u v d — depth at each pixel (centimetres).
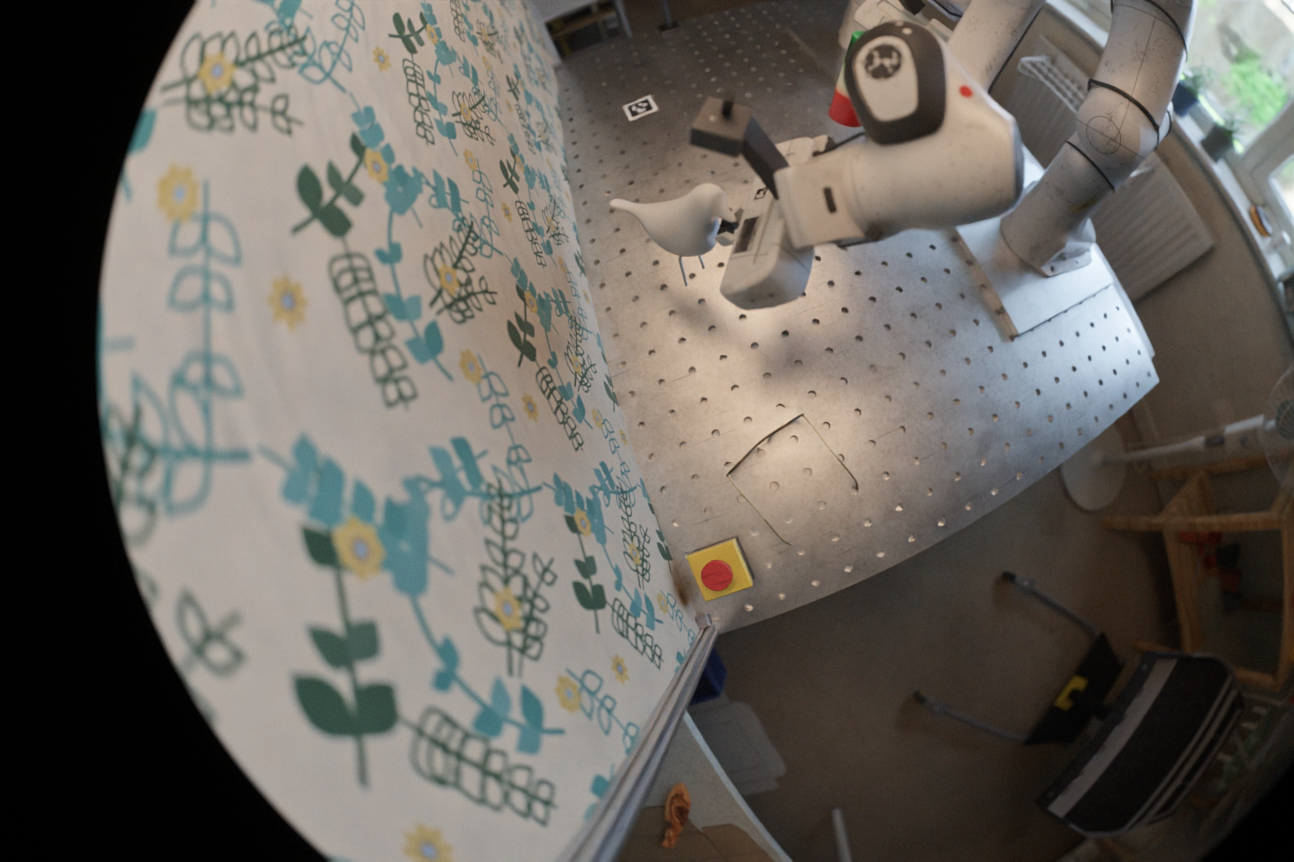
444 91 27.8
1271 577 48.0
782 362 62.0
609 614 29.8
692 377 61.7
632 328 64.5
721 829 34.5
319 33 8.9
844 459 57.4
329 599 7.4
